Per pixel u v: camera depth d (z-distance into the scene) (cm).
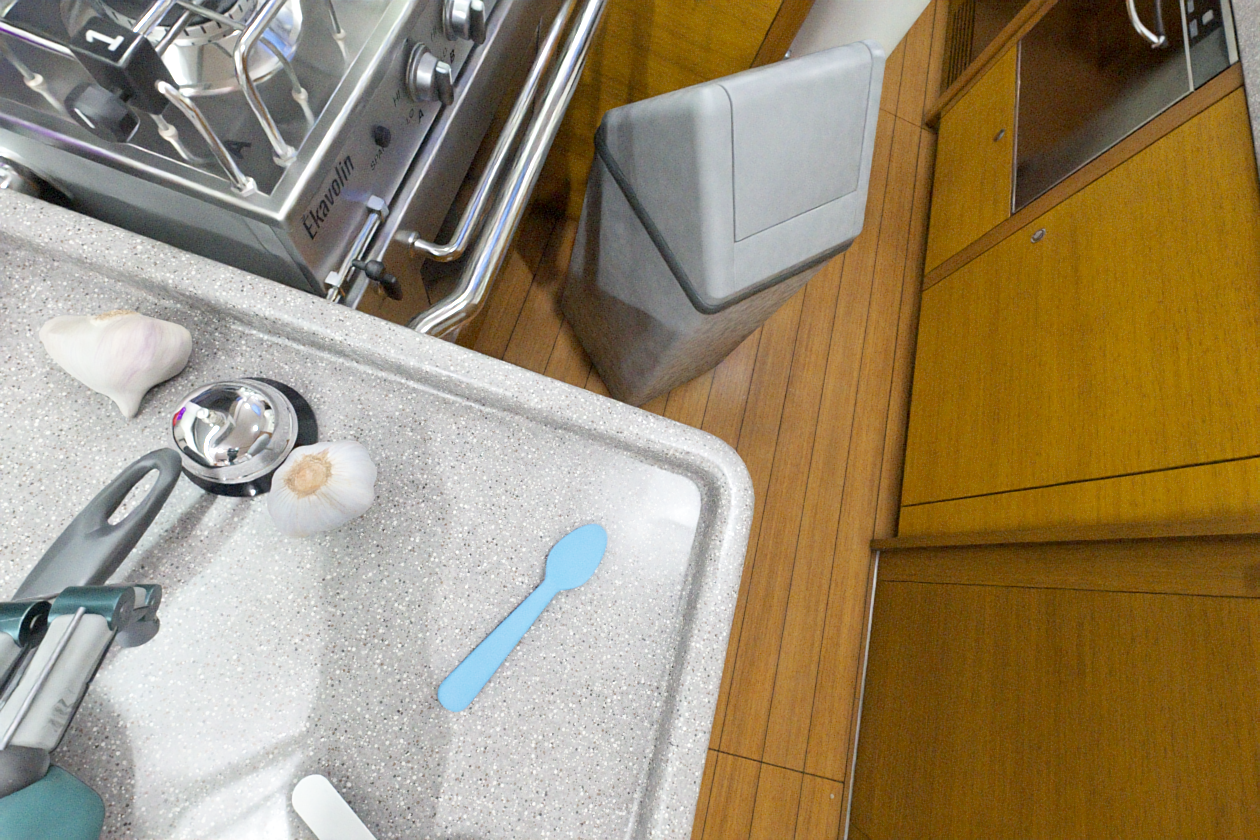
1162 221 100.1
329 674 32.6
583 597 37.3
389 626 34.1
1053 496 103.0
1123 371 97.9
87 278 35.2
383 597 34.4
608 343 123.7
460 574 35.9
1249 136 90.4
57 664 15.7
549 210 150.3
